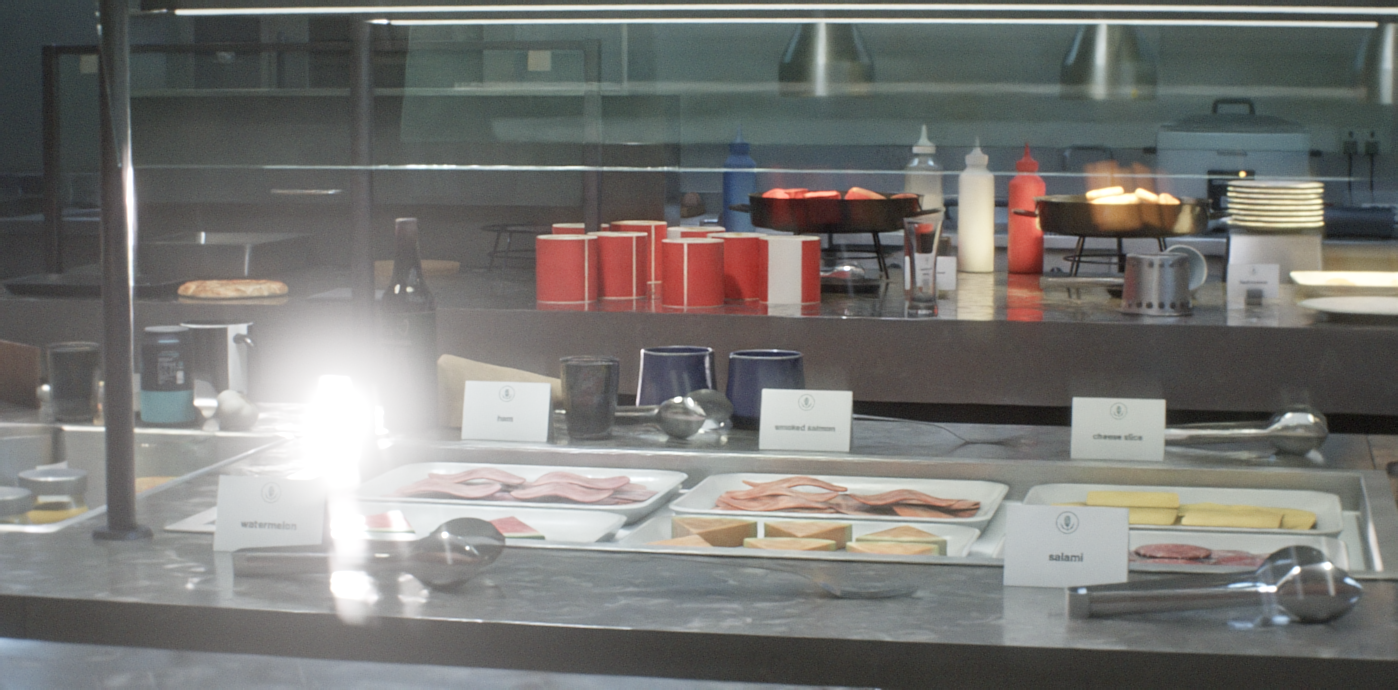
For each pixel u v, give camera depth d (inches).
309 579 77.20
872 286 177.48
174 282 175.93
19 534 84.23
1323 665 66.83
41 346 172.08
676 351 113.79
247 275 189.31
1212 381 156.17
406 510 93.83
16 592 74.76
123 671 25.11
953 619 71.79
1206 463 100.40
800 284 169.19
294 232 203.34
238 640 73.13
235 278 189.62
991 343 158.77
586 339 164.09
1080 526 76.34
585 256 170.06
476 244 200.32
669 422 107.33
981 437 107.65
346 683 24.74
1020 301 171.52
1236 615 72.09
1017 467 99.72
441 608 73.15
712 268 166.73
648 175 196.95
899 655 69.17
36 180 302.65
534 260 199.48
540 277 170.64
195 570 78.43
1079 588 72.83
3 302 172.36
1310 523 91.41
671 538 90.68
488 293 176.85
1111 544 76.06
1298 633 69.67
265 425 110.81
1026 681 68.52
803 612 72.77
